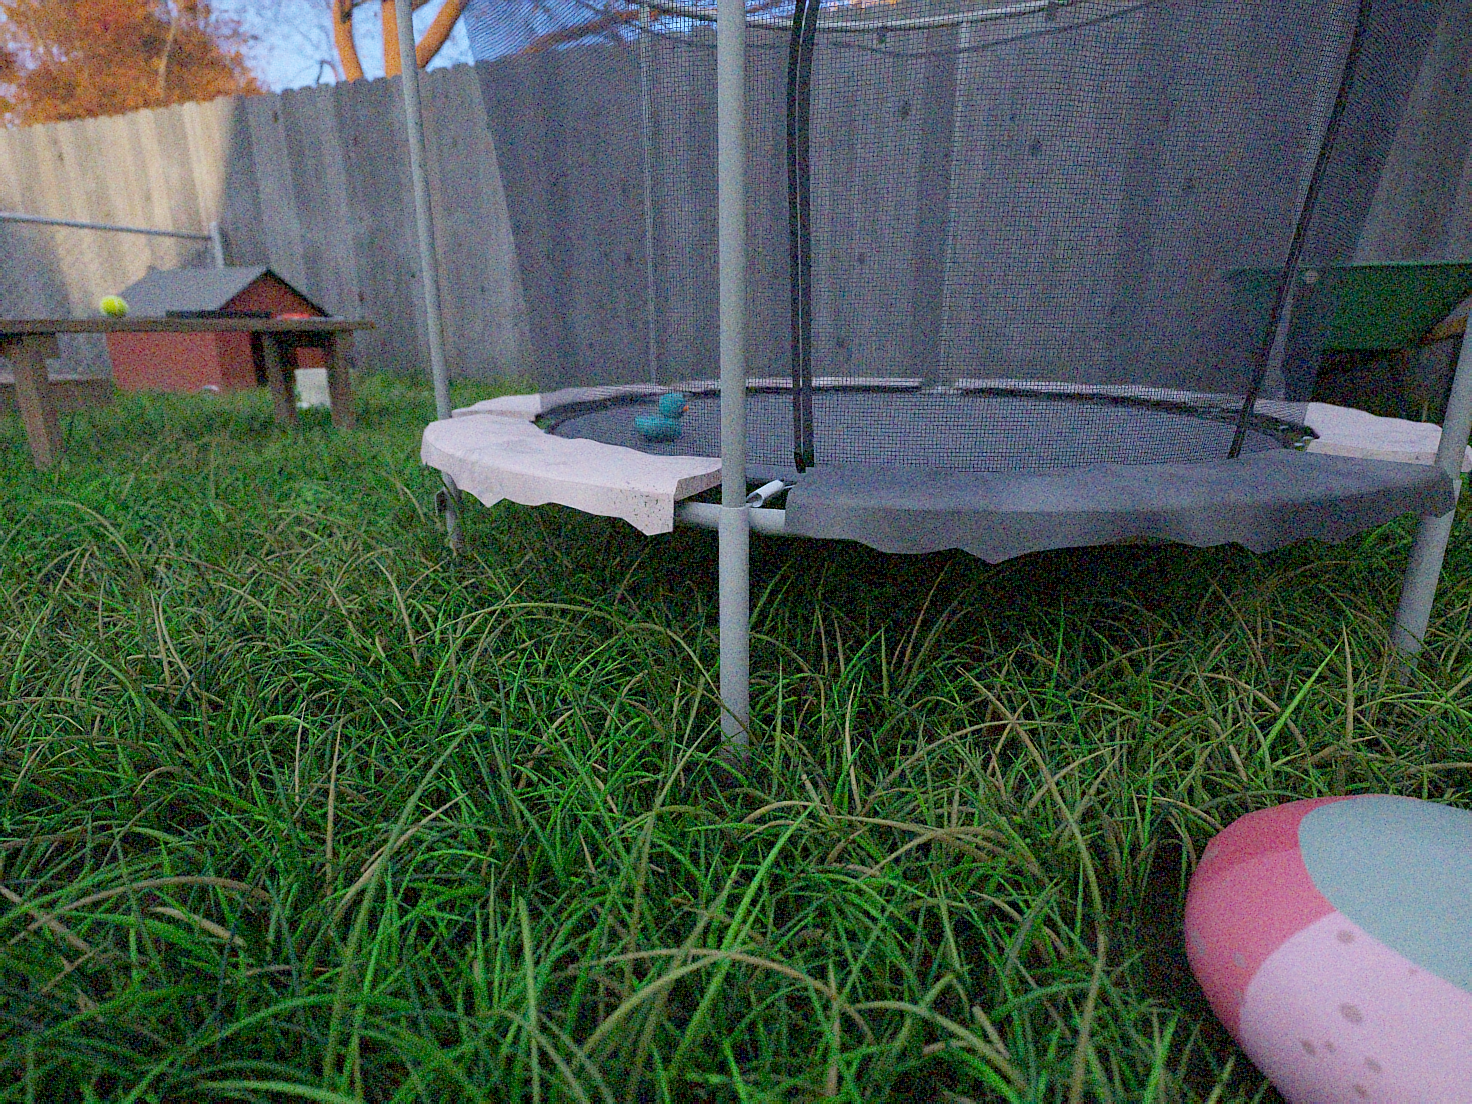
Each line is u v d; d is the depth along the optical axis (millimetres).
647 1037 393
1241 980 421
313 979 478
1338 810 482
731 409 678
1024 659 1030
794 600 1201
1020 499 661
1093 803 558
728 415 680
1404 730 777
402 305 4830
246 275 4360
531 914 577
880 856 546
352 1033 414
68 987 452
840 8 3546
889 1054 436
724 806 631
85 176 5549
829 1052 416
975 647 896
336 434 2840
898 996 480
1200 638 980
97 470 2047
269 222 5048
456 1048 418
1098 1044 416
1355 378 3199
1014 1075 395
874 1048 428
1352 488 705
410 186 4601
